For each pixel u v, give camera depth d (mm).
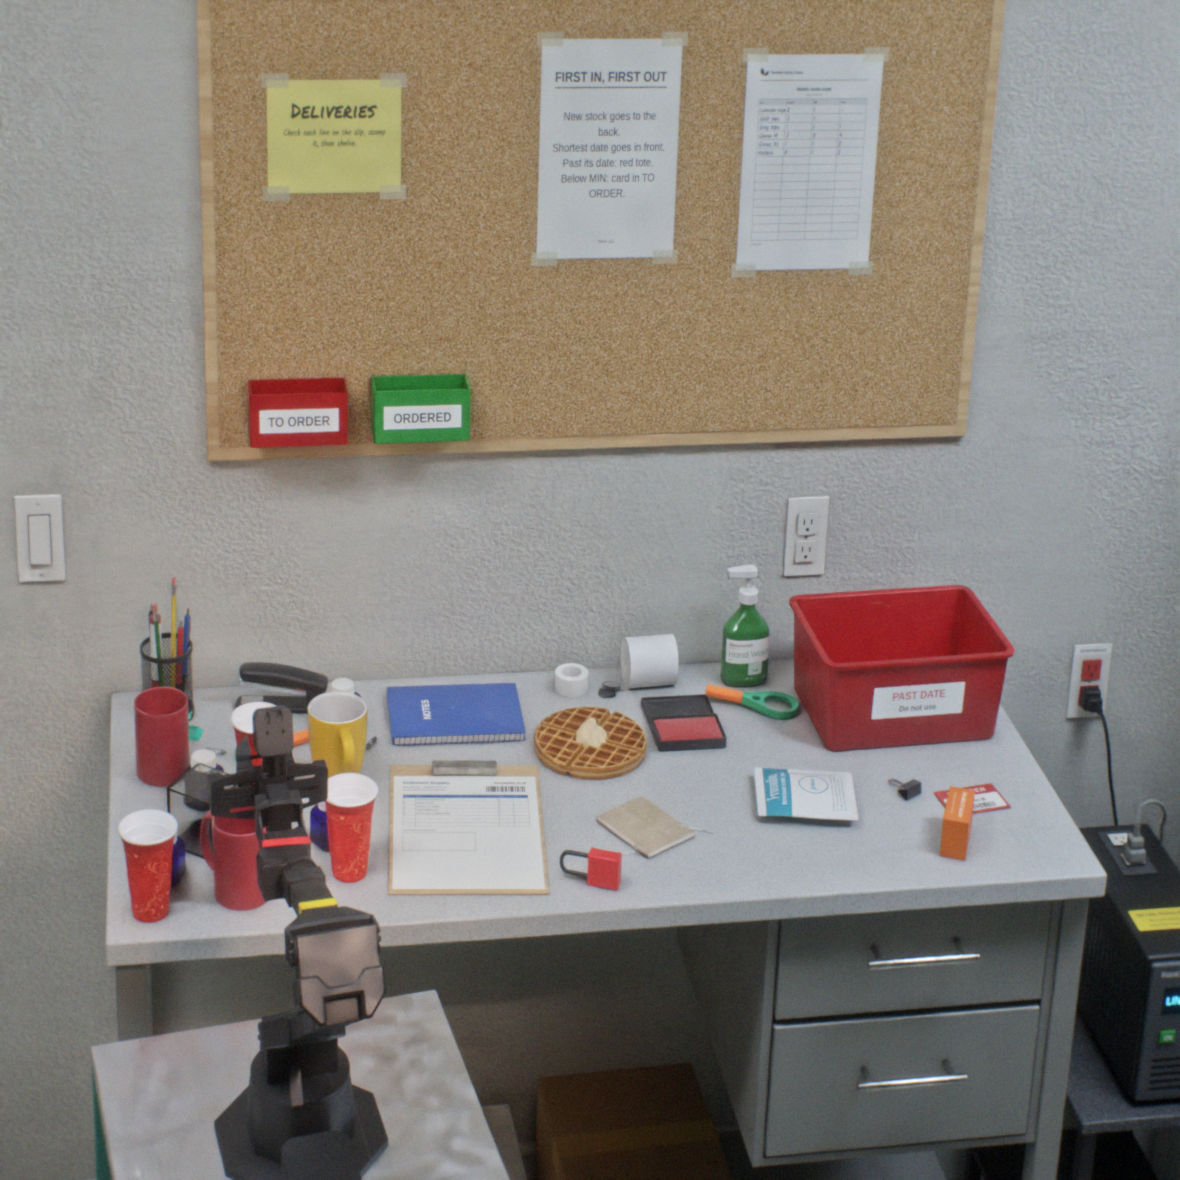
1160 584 3961
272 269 3490
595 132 3506
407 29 3406
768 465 3758
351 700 3467
